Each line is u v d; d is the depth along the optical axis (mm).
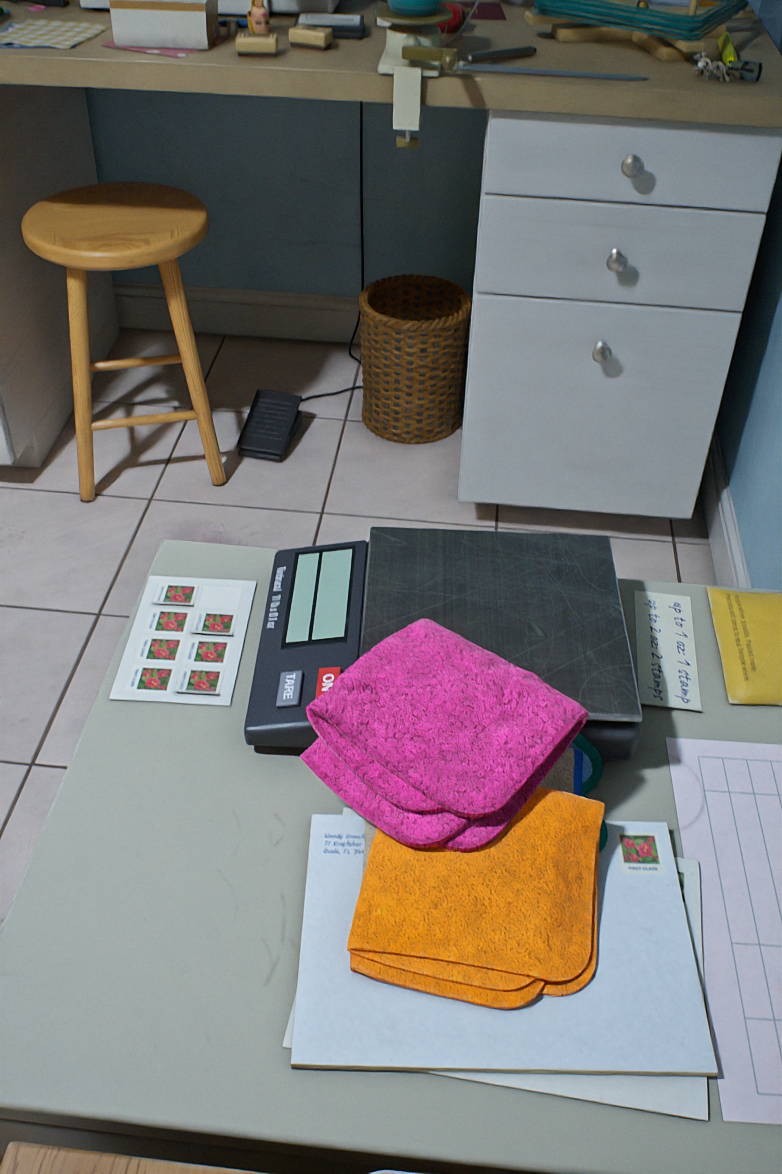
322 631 644
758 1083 473
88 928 523
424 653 585
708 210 1517
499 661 583
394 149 2160
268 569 727
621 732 588
